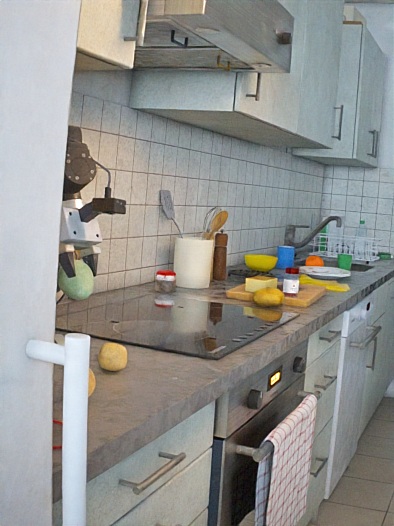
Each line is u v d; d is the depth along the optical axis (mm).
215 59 1730
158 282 2038
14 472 569
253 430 1423
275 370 1540
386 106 4266
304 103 2514
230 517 1325
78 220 1079
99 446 784
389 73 4257
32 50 551
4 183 536
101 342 1319
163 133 2203
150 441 914
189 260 2160
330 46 2824
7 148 536
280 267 2971
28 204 570
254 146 3063
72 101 1694
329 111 2904
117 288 2006
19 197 557
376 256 4089
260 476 1394
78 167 1047
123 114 1947
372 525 2455
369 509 2599
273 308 1919
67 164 1037
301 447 1577
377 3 4270
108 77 1861
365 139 3784
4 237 542
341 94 3577
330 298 2202
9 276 552
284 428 1443
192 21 1325
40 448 608
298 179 3813
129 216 2040
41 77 568
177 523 1125
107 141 1879
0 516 549
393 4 4242
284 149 3534
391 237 4258
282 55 1756
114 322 1492
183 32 1442
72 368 563
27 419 587
